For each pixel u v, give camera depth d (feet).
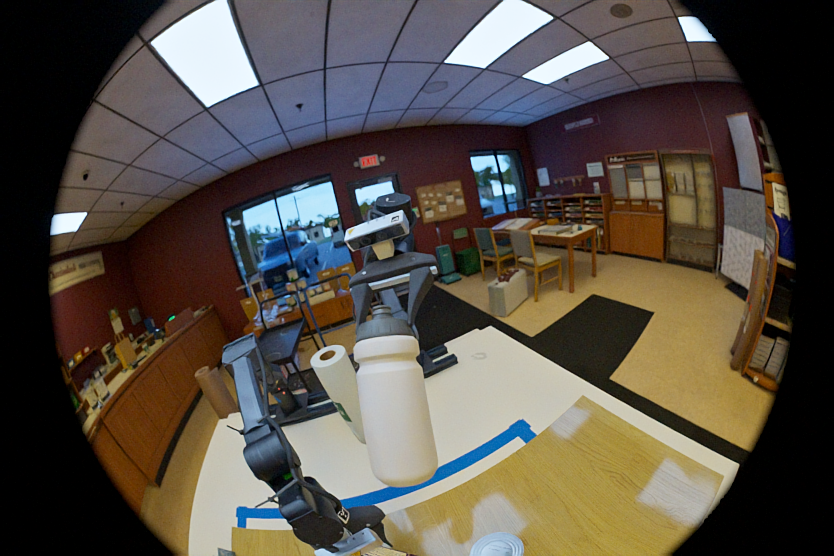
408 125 11.880
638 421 0.964
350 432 1.756
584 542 0.374
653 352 3.896
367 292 1.035
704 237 5.231
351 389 1.467
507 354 2.384
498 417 1.622
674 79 2.917
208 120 4.047
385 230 0.983
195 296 9.154
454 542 0.687
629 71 4.339
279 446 0.580
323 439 1.679
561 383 1.723
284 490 0.451
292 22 2.294
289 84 4.724
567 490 0.796
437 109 10.228
